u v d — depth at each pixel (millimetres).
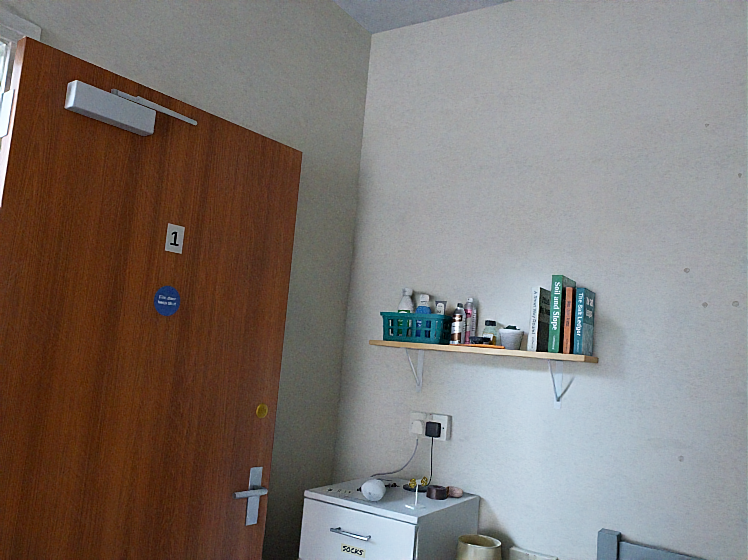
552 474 2017
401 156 2493
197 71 1876
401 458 2309
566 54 2189
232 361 1783
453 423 2220
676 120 1967
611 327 1984
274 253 1907
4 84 1404
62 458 1415
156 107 1545
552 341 1911
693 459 1815
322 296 2394
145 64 1724
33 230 1369
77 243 1443
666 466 1849
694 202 1908
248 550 1825
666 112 1987
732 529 1742
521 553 1998
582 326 1881
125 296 1534
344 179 2505
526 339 2123
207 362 1718
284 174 1940
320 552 1901
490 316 2203
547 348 2035
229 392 1775
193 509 1681
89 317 1464
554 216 2131
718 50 1931
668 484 1840
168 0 1785
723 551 1746
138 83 1563
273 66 2152
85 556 1455
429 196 2400
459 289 2280
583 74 2146
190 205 1678
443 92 2431
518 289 2162
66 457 1422
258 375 1857
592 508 1940
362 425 2416
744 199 1838
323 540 1902
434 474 2231
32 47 1369
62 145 1418
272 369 1899
